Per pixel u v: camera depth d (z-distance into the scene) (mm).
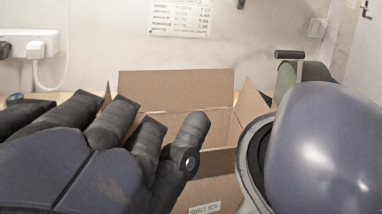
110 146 112
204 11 919
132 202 103
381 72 2068
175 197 133
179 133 155
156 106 607
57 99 802
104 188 100
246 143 210
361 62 2320
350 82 2440
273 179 153
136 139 135
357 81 2343
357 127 157
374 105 182
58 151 101
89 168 102
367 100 185
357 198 135
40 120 114
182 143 149
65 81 856
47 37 774
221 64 987
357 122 160
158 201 126
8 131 117
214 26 945
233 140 643
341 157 145
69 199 95
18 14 779
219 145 683
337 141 151
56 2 796
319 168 144
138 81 598
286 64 885
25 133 105
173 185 133
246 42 993
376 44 2161
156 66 924
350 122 159
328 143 150
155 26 888
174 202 133
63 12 808
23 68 805
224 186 481
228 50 981
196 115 161
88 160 103
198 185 461
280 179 150
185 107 630
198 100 641
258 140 213
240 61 1005
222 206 490
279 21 1009
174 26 904
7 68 807
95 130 114
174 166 138
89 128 120
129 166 108
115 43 869
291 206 143
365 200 133
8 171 95
